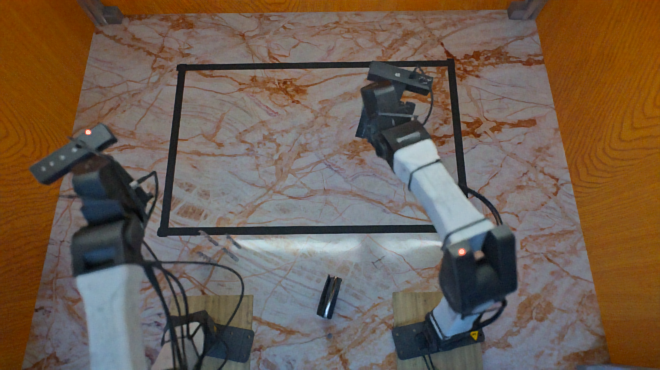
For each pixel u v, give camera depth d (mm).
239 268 971
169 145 1076
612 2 882
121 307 512
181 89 1132
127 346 501
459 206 561
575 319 933
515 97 1124
